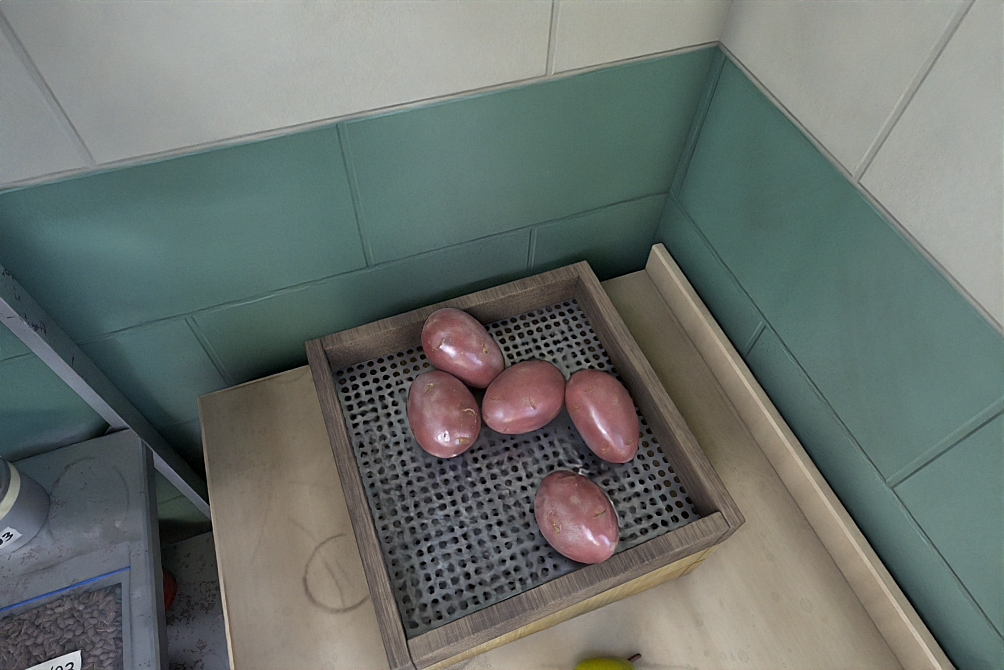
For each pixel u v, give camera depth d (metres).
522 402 0.563
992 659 0.535
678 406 0.750
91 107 0.478
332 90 0.537
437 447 0.547
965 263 0.460
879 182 0.510
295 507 0.669
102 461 0.733
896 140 0.486
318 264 0.691
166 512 0.999
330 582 0.627
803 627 0.616
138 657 0.621
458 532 0.549
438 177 0.654
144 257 0.603
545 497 0.517
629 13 0.581
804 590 0.636
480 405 0.619
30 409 0.709
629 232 0.849
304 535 0.652
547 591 0.485
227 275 0.657
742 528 0.670
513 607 0.478
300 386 0.751
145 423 0.759
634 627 0.612
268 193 0.596
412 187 0.653
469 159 0.650
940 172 0.459
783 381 0.698
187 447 0.878
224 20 0.463
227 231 0.613
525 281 0.657
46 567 0.666
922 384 0.525
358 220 0.662
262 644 0.594
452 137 0.620
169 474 0.876
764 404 0.698
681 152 0.759
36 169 0.500
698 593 0.631
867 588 0.613
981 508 0.504
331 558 0.640
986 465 0.490
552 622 0.589
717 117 0.680
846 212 0.550
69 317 0.627
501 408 0.562
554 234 0.796
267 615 0.609
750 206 0.669
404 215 0.679
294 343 0.783
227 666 0.937
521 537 0.549
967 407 0.491
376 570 0.491
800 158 0.584
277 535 0.652
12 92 0.451
